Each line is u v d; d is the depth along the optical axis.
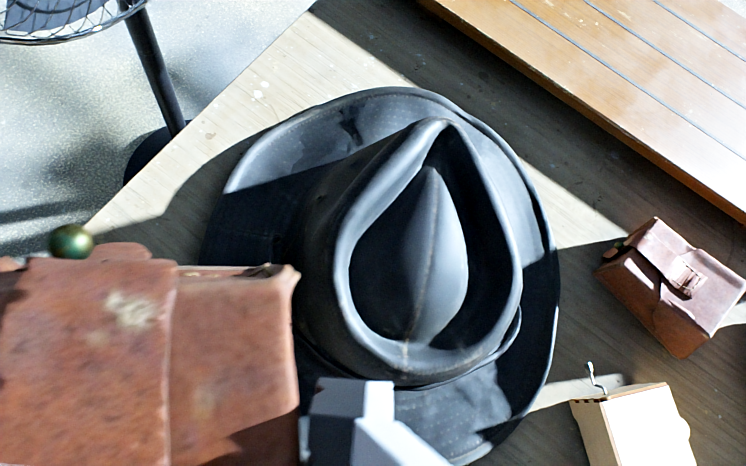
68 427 0.084
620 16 0.577
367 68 0.545
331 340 0.352
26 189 1.171
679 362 0.498
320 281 0.344
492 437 0.436
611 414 0.423
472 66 0.569
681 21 0.591
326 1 0.563
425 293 0.345
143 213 0.458
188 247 0.455
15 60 1.264
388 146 0.370
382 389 0.101
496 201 0.365
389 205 0.366
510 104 0.561
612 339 0.494
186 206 0.466
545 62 0.539
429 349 0.359
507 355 0.468
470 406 0.447
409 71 0.553
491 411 0.446
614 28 0.570
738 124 0.556
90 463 0.084
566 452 0.454
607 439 0.420
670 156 0.527
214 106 0.502
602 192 0.545
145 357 0.087
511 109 0.559
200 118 0.496
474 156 0.372
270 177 0.475
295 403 0.095
